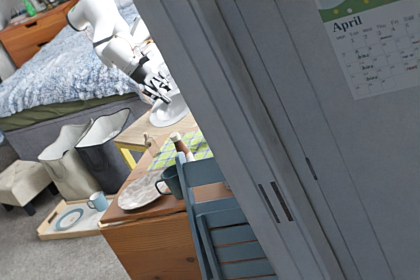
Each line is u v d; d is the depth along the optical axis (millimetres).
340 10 1326
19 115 4894
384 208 1566
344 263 1690
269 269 2067
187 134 2657
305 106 1467
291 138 1526
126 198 2402
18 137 5049
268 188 1496
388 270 1659
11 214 4686
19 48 6597
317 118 1475
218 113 1413
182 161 2159
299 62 1412
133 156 4200
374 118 1441
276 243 1565
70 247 3933
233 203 2090
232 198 2090
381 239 1620
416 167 1477
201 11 1308
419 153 1455
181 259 2329
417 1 1270
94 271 3601
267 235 1559
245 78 1414
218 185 2224
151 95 2461
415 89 1374
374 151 1487
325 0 1324
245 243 2086
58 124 4851
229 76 1370
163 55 1390
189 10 1306
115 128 4434
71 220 4130
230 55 1375
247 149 1452
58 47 5357
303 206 1546
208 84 1389
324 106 1461
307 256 1575
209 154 2435
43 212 4488
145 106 4519
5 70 6701
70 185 4309
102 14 2599
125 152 3054
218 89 1388
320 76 1423
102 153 4065
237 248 2099
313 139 1509
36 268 3900
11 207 4741
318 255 1572
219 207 2114
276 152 1476
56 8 6324
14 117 4931
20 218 4566
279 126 1517
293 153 1547
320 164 1542
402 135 1443
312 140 1512
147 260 2386
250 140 1437
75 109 4708
